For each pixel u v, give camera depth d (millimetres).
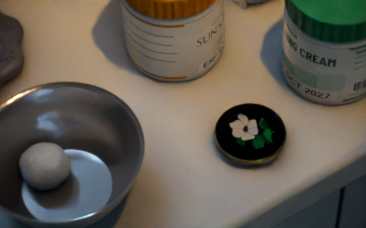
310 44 723
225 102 775
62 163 721
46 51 808
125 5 745
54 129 746
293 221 825
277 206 731
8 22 804
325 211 845
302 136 755
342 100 763
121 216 722
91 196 728
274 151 735
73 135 748
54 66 799
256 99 775
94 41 812
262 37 809
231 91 780
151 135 760
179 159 747
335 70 736
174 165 744
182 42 749
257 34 811
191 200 727
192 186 734
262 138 741
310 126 760
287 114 767
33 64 801
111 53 805
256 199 726
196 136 758
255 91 779
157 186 735
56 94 733
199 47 760
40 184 719
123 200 729
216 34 767
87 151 749
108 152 740
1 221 723
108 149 740
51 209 723
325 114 765
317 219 847
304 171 738
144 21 738
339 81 745
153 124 765
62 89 731
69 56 804
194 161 746
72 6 833
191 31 743
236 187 732
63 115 743
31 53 807
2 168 725
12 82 792
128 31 766
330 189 759
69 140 749
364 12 703
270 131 745
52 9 832
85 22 823
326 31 705
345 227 890
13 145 734
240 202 725
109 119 734
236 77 788
